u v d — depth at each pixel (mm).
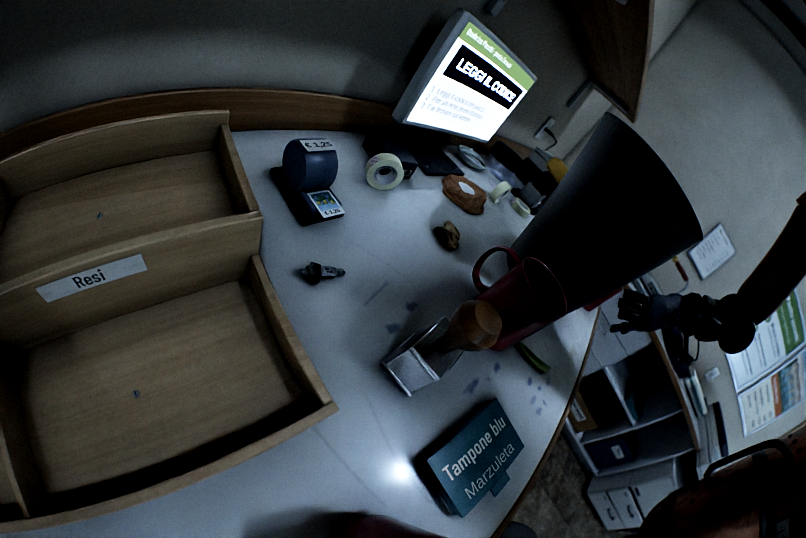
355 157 423
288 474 148
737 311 160
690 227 210
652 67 851
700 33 453
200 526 93
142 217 150
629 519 836
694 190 920
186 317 170
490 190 624
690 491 113
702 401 766
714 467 102
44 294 70
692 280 1034
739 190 653
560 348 388
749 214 622
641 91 462
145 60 164
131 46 137
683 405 751
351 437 186
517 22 399
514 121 791
